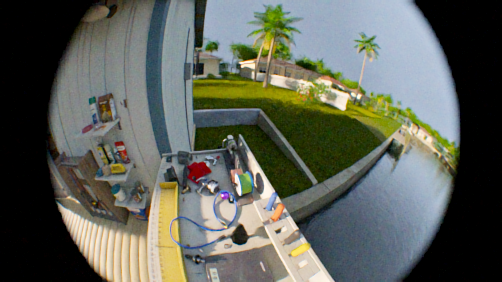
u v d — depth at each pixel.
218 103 4.059
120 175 0.531
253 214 0.515
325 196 1.893
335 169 2.334
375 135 4.814
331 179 2.158
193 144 2.473
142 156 0.746
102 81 0.361
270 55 8.638
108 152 0.521
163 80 0.714
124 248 0.440
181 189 0.564
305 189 1.935
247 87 8.232
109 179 0.454
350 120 5.347
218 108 3.666
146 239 0.698
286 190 1.882
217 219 0.458
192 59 2.373
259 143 3.051
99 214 0.492
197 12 1.442
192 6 1.050
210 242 0.357
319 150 2.804
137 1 0.217
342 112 6.151
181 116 1.511
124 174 0.555
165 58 0.678
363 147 3.418
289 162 2.553
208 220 0.451
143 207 0.679
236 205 0.542
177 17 0.655
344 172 2.356
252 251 0.342
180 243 0.310
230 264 0.284
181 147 1.403
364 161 2.798
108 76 0.378
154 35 0.424
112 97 0.442
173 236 0.332
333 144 3.229
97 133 0.327
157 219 0.373
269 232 0.338
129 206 0.616
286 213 0.406
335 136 3.563
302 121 3.900
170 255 0.255
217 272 0.245
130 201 0.660
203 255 0.304
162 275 0.165
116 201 0.574
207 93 5.554
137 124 0.636
